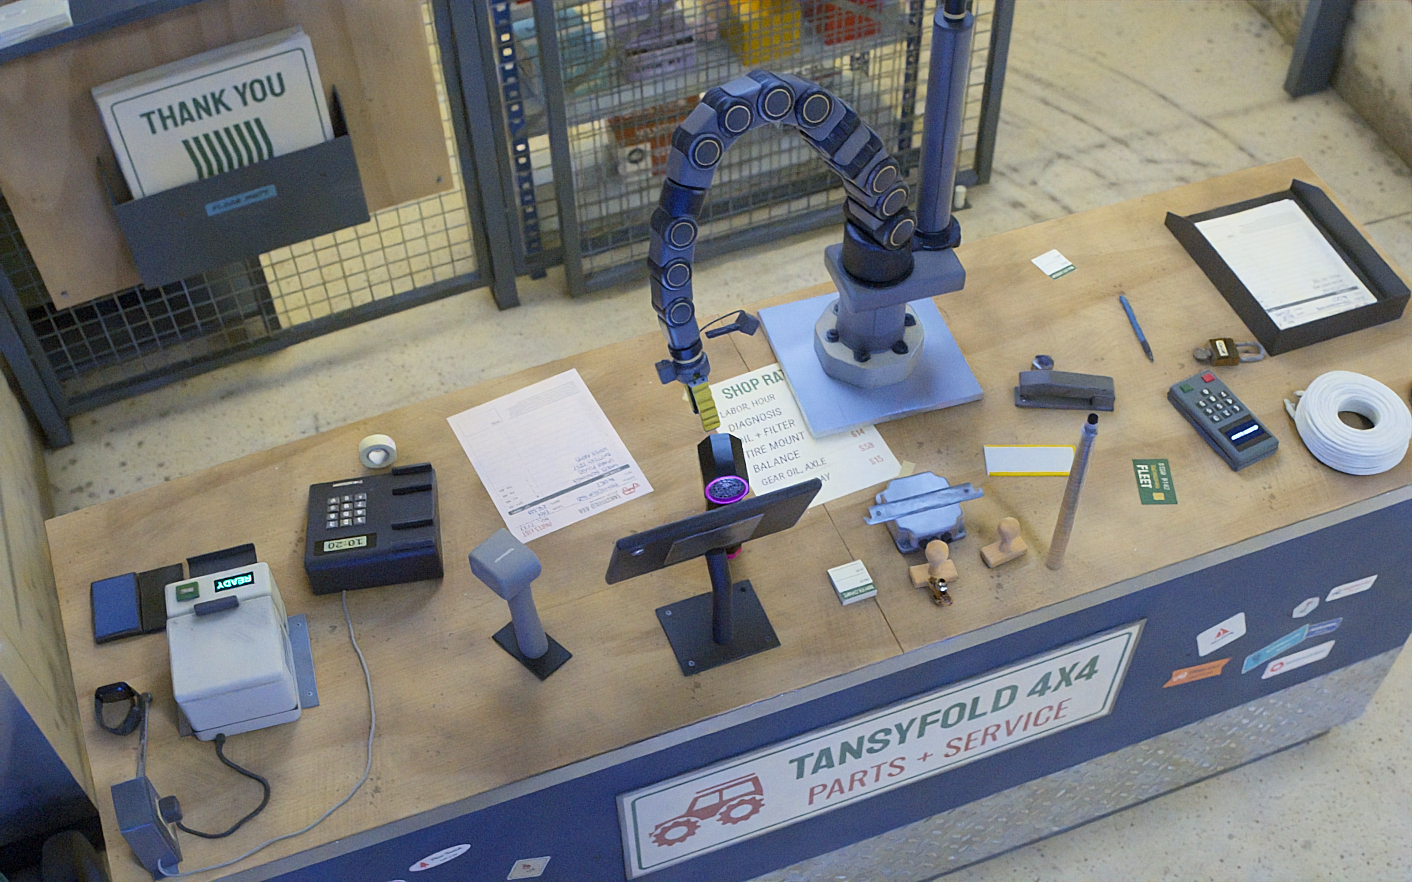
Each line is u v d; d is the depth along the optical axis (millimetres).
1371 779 3049
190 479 2442
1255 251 2510
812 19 3649
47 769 2956
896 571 2245
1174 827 3036
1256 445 2274
